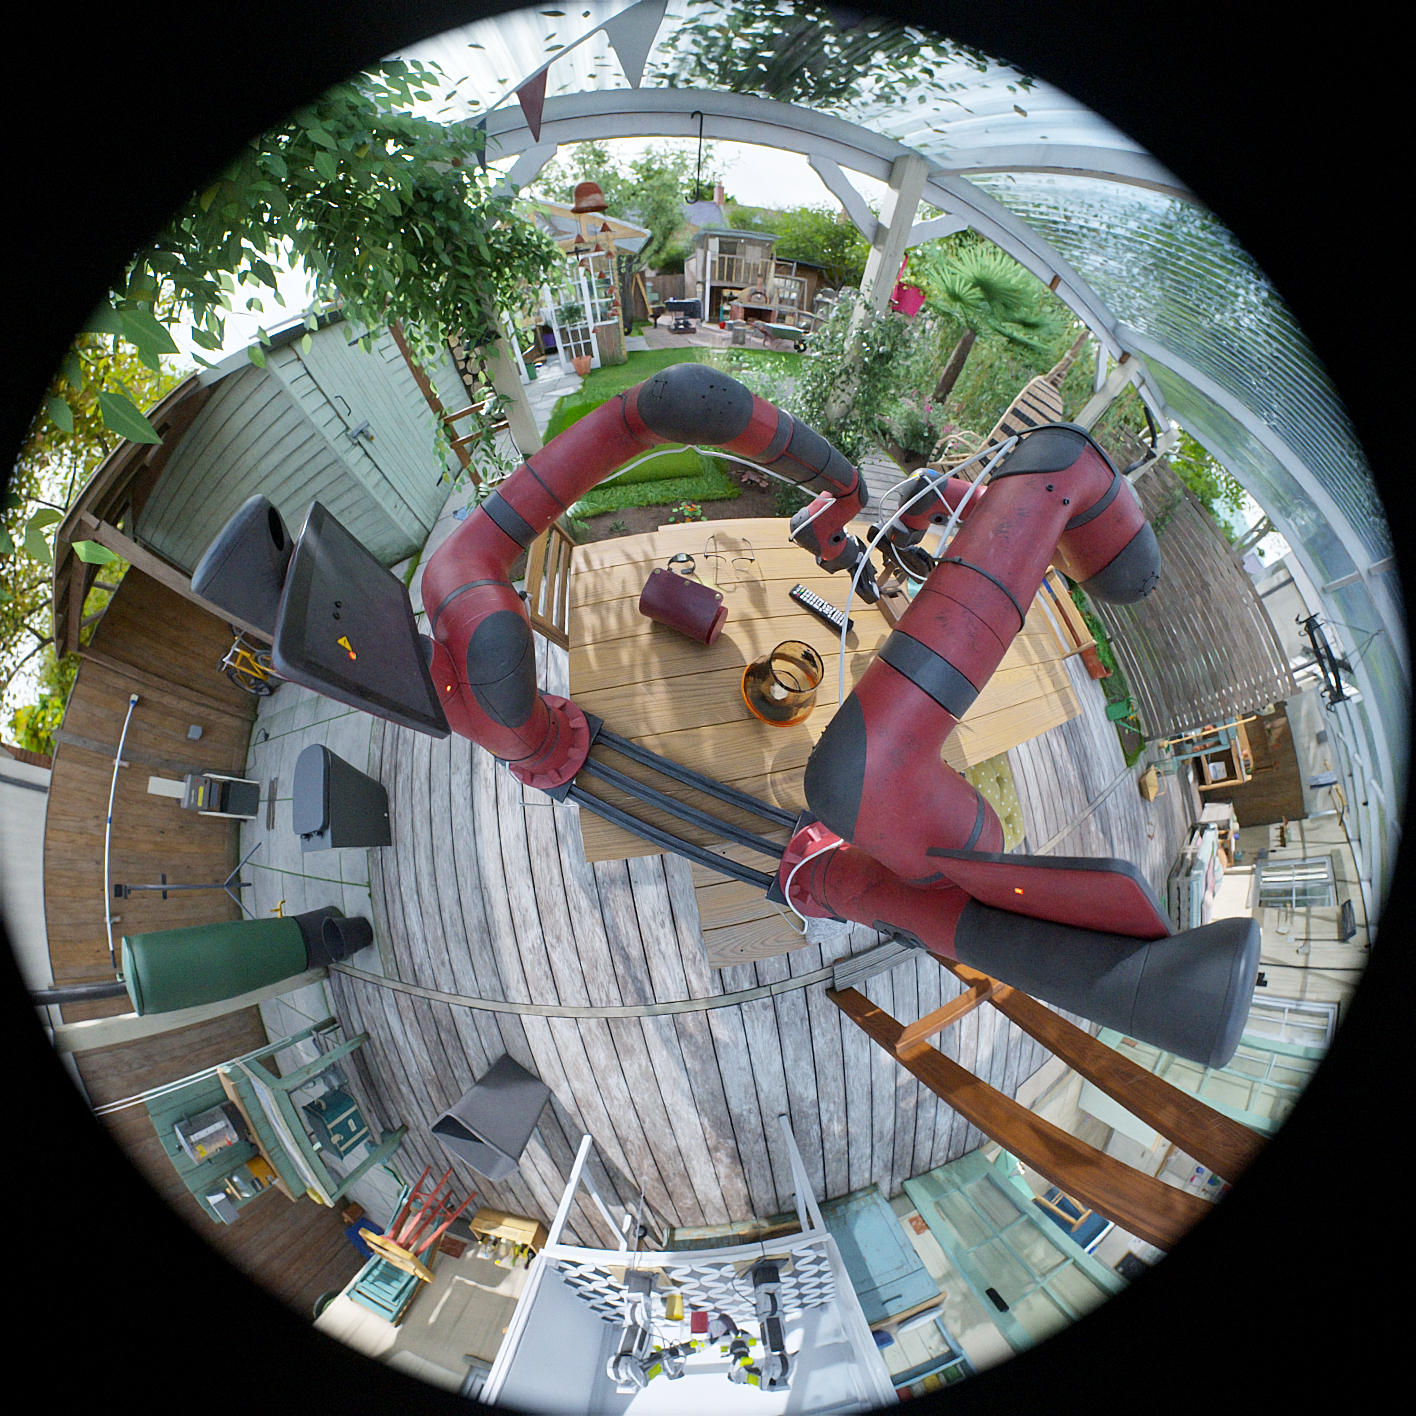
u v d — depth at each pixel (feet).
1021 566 0.484
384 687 0.529
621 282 14.155
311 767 2.819
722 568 2.690
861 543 2.240
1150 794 3.721
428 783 4.366
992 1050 2.522
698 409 0.812
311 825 2.541
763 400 0.888
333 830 2.739
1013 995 1.659
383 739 4.609
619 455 1.244
